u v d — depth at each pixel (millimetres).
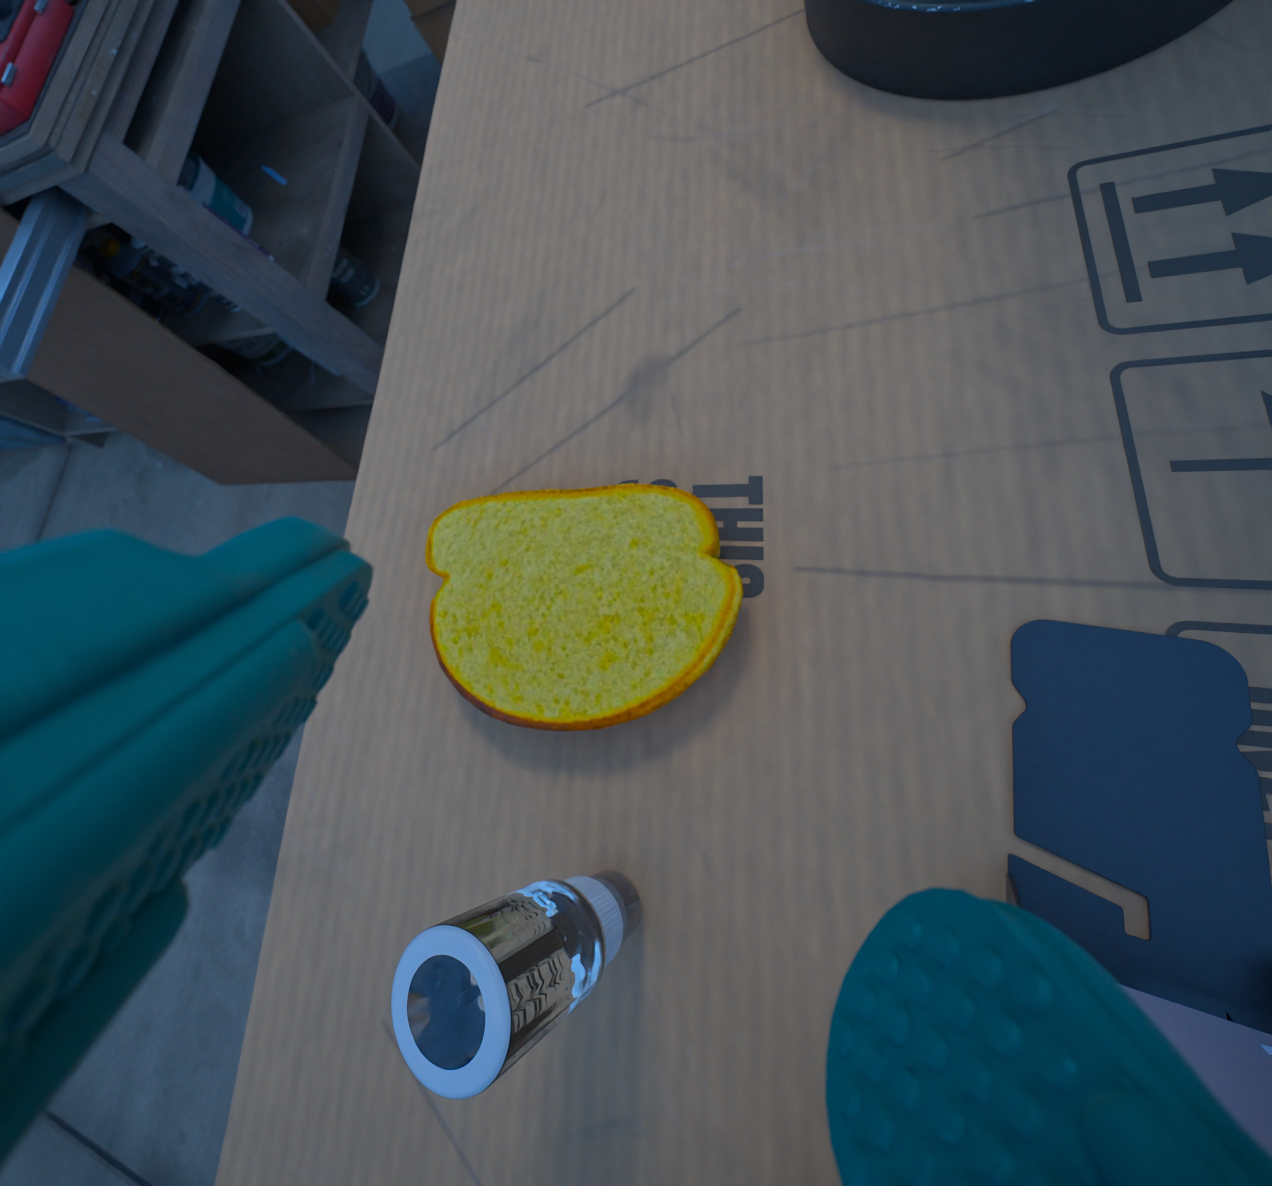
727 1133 202
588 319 334
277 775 1388
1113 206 244
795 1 346
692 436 287
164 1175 1195
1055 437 227
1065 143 260
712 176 330
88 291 1046
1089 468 220
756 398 280
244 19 1225
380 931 271
